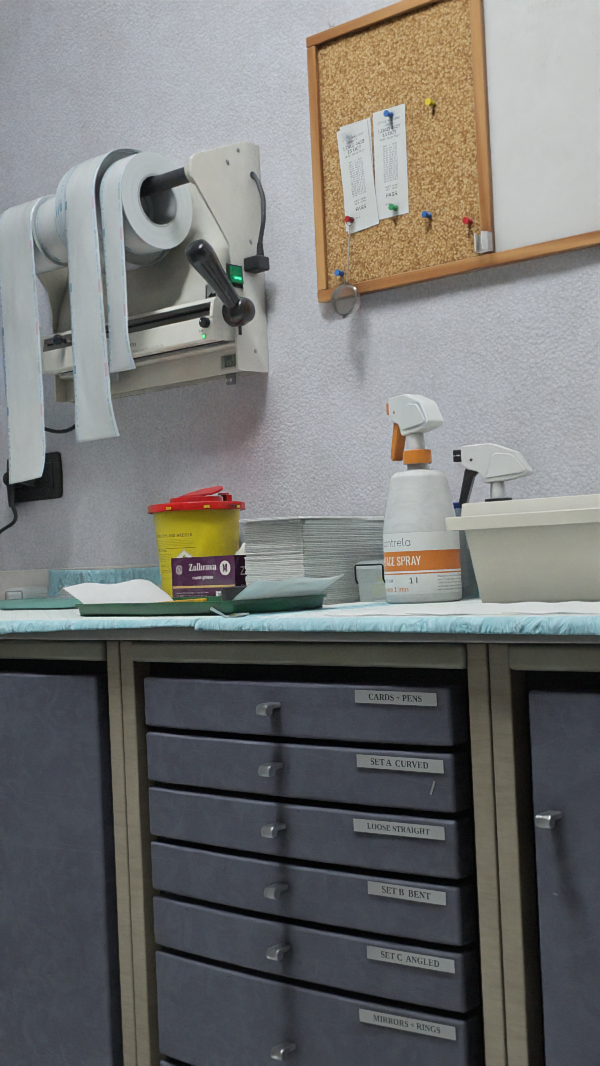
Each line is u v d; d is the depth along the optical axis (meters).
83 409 2.026
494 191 1.793
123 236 1.992
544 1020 1.164
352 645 1.297
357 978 1.291
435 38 1.851
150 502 2.260
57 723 1.592
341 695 1.300
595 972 1.125
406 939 1.276
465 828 1.234
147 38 2.252
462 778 1.234
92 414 2.017
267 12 2.072
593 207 1.696
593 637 1.116
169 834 1.469
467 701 1.248
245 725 1.383
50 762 1.601
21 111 2.480
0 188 2.525
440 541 1.638
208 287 2.073
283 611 1.574
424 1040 1.244
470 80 1.814
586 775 1.128
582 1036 1.135
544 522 1.439
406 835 1.253
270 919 1.370
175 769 1.460
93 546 2.359
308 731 1.327
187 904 1.451
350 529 1.807
